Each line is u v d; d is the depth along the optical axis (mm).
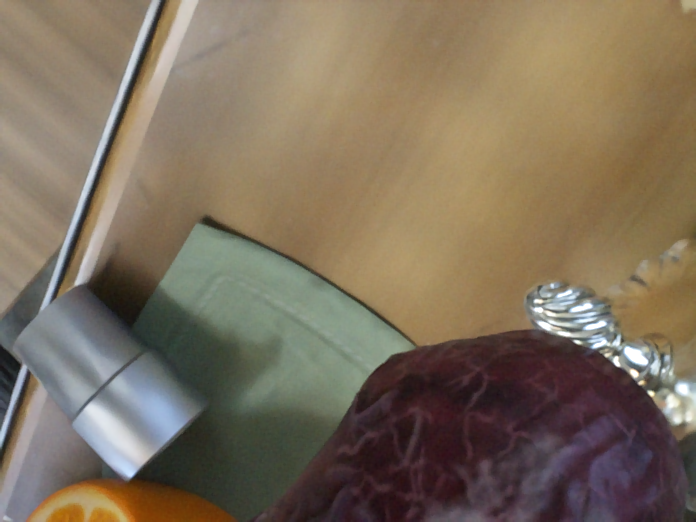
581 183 241
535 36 225
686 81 223
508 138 240
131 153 264
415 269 264
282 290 275
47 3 315
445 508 83
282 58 241
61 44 322
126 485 279
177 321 289
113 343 273
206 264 274
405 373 92
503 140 240
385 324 274
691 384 173
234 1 236
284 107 248
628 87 227
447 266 261
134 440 267
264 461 310
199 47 244
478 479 82
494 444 82
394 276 266
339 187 256
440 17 228
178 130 258
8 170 352
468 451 83
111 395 267
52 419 323
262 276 274
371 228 260
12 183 355
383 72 238
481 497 82
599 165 238
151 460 292
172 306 286
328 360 284
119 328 277
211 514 280
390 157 249
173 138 259
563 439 82
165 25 244
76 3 313
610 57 224
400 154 248
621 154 235
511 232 252
